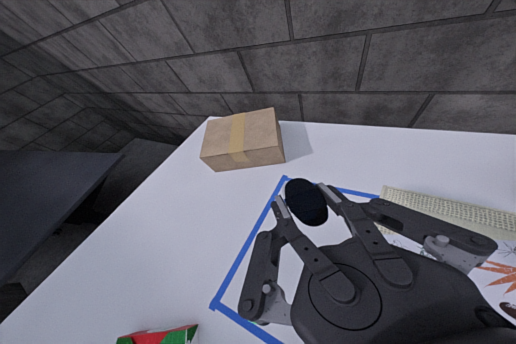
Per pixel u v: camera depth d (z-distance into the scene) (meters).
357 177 0.502
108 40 0.817
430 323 0.068
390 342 0.066
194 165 0.710
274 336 0.341
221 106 0.980
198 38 0.636
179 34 0.649
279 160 0.580
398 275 0.078
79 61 1.086
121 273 0.500
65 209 0.697
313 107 0.742
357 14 0.420
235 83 0.777
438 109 0.560
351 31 0.455
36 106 1.631
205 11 0.541
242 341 0.348
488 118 0.530
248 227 0.491
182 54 0.733
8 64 1.444
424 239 0.108
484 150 0.460
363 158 0.536
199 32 0.613
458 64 0.438
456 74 0.459
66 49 1.015
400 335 0.067
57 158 1.000
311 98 0.702
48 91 1.661
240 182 0.597
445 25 0.385
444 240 0.092
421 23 0.395
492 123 0.539
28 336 0.456
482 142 0.474
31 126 1.644
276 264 0.124
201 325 0.380
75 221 0.727
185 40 0.664
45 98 1.660
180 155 0.775
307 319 0.080
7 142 1.561
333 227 0.436
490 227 0.359
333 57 0.529
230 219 0.520
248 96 0.825
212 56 0.687
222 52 0.654
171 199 0.627
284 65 0.612
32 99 1.600
